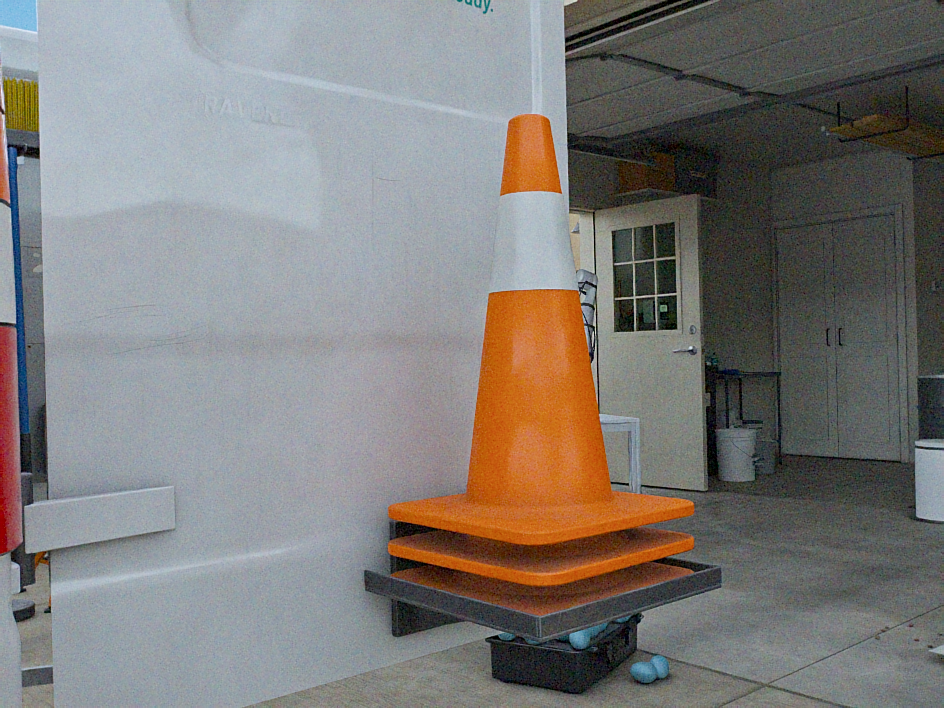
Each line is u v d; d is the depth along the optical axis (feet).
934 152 22.192
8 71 7.268
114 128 3.066
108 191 3.049
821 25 12.640
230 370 3.336
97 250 3.023
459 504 3.528
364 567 3.672
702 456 20.832
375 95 3.762
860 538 15.366
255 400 3.397
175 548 3.191
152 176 3.146
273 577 3.413
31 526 2.782
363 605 3.666
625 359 22.347
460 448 4.025
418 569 3.687
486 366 3.481
